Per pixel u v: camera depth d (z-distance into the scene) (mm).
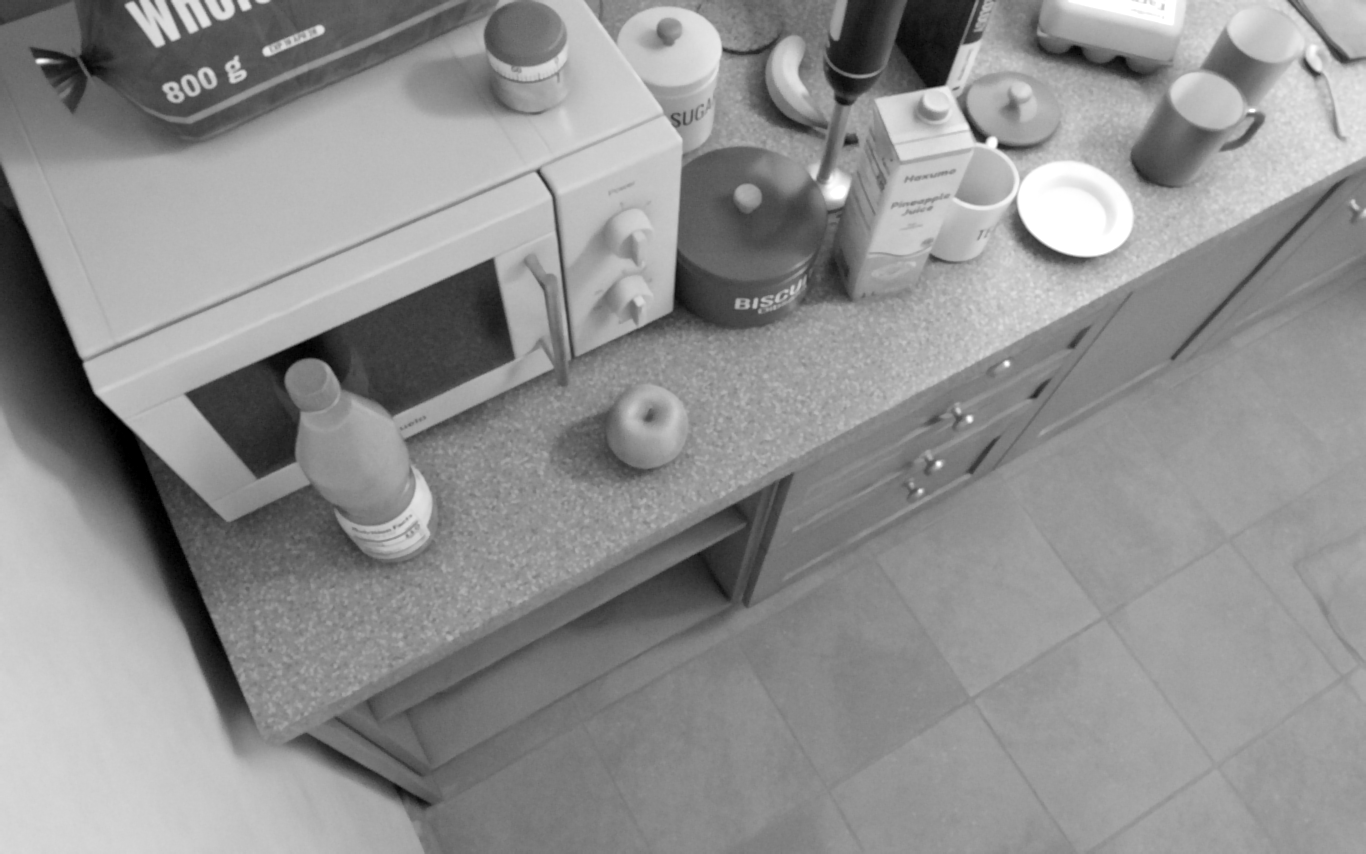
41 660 617
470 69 839
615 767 1762
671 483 992
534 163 804
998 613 1898
